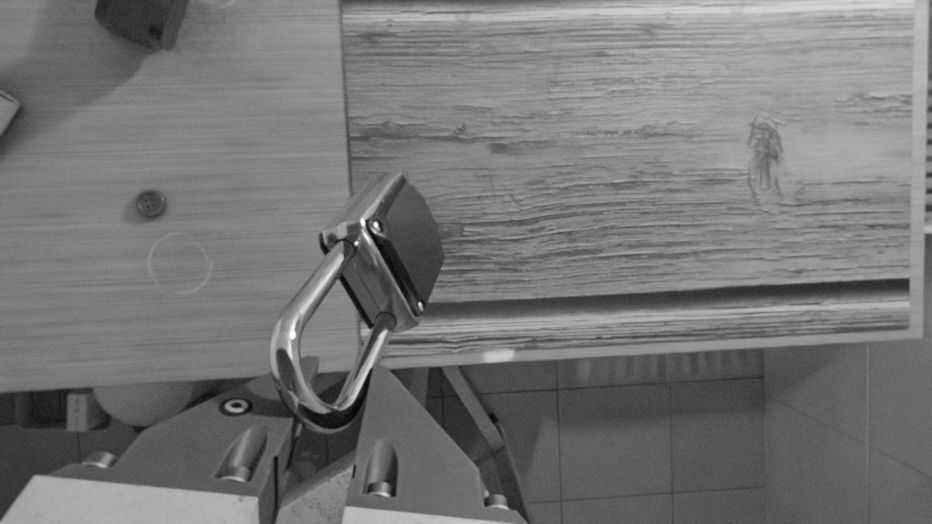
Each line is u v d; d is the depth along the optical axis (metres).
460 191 0.403
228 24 0.387
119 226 0.391
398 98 0.396
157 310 0.397
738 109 0.412
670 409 1.367
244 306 0.400
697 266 0.418
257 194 0.396
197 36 0.386
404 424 0.143
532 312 0.412
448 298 0.408
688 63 0.407
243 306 0.400
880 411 1.015
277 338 0.138
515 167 0.404
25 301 0.391
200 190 0.393
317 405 0.139
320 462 1.322
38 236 0.388
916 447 0.942
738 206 0.417
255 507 0.106
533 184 0.406
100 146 0.387
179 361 0.400
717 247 0.418
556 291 0.413
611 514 1.376
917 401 0.935
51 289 0.391
